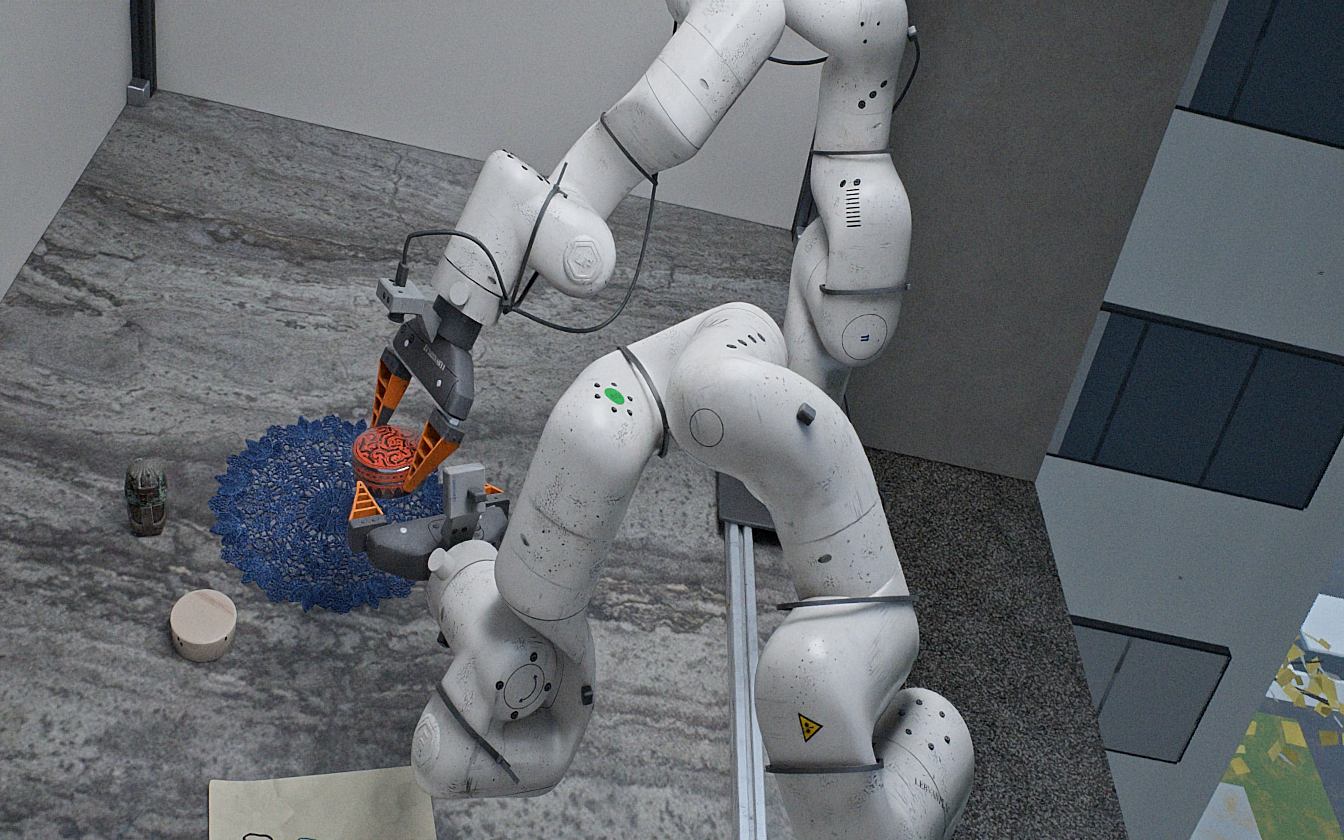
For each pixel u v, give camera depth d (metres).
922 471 3.428
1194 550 12.657
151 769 1.327
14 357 1.695
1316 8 10.020
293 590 1.524
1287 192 10.851
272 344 1.816
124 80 2.131
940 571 3.174
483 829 1.358
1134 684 13.382
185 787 1.321
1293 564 12.708
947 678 2.934
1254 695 13.536
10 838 1.246
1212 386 11.659
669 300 2.087
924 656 2.966
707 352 1.011
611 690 1.519
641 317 2.040
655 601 1.630
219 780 1.327
